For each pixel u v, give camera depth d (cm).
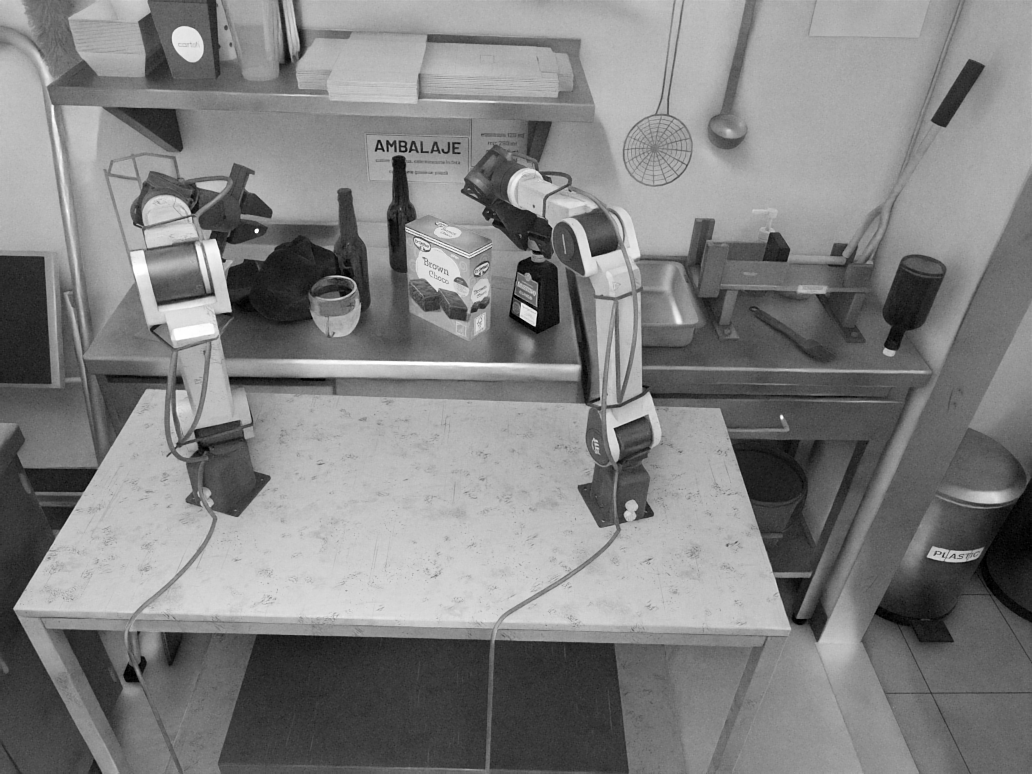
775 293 176.8
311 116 157.4
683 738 183.4
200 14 124.1
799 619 208.2
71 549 110.0
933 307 156.3
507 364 140.9
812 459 211.4
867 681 197.1
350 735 146.5
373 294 157.4
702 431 136.1
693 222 173.8
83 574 106.8
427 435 132.2
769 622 105.4
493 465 127.1
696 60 153.2
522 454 129.5
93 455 209.2
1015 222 134.0
